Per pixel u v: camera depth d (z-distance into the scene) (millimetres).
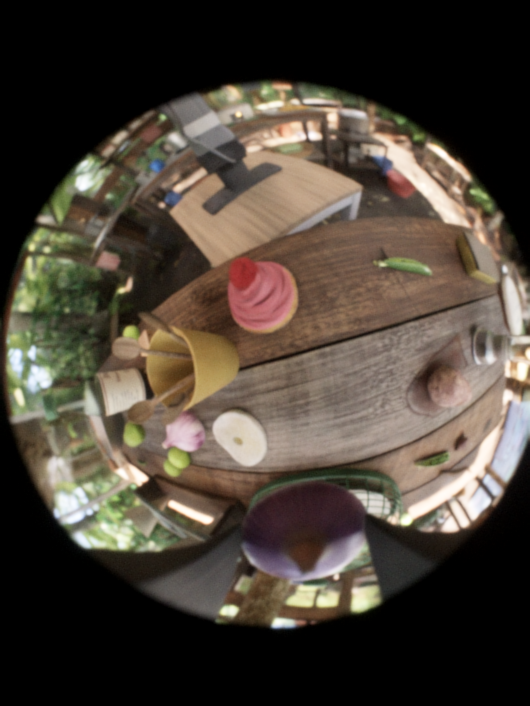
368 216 763
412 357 120
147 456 275
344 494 52
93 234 594
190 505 223
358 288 133
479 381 77
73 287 989
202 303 182
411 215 616
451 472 80
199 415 196
